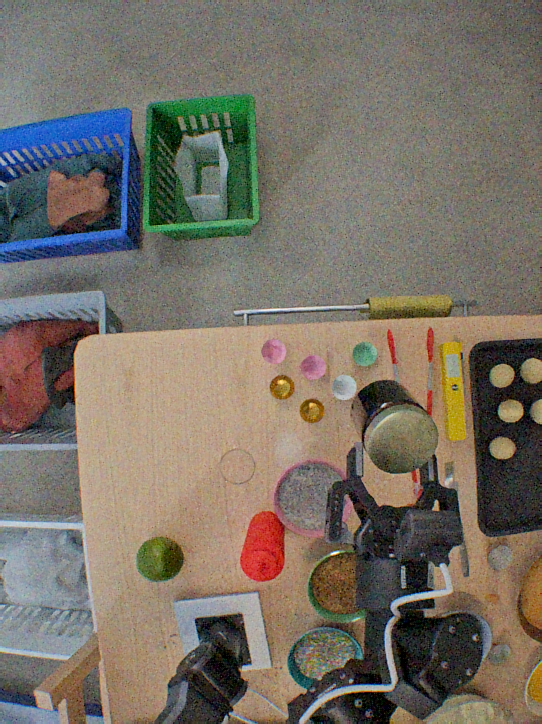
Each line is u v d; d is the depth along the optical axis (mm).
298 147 1534
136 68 1556
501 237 1516
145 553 665
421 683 315
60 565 1322
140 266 1514
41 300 1237
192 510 732
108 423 740
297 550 728
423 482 485
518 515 728
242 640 703
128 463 737
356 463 477
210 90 1548
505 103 1544
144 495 734
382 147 1533
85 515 732
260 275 1511
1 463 1482
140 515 732
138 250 1517
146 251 1517
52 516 1468
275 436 738
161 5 1573
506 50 1558
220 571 727
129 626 722
